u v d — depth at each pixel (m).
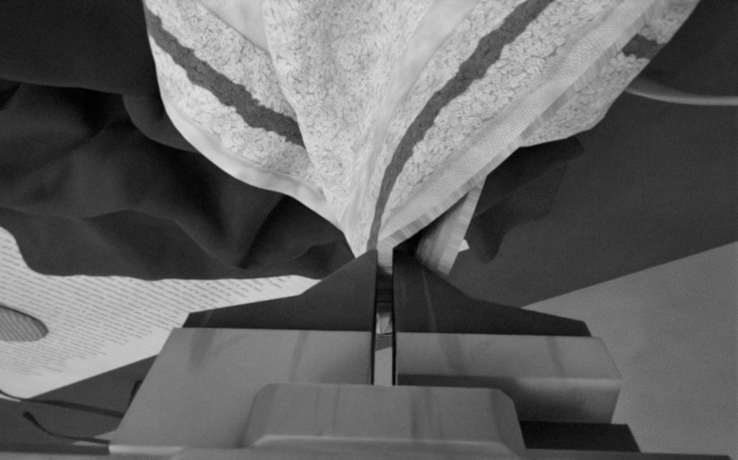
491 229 0.343
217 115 0.208
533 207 0.362
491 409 0.071
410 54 0.187
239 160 0.222
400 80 0.187
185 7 0.181
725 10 0.247
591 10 0.147
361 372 0.094
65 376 0.584
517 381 0.093
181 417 0.085
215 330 0.104
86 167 0.252
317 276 0.377
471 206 0.157
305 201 0.257
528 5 0.159
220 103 0.205
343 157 0.219
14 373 0.568
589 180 0.347
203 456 0.067
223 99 0.204
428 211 0.146
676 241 0.417
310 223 0.289
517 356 0.097
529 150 0.286
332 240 0.285
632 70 0.230
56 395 0.634
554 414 0.096
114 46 0.205
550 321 0.110
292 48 0.186
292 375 0.093
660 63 0.270
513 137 0.144
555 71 0.145
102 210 0.259
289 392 0.073
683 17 0.215
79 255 0.353
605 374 0.093
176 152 0.263
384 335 0.476
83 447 0.100
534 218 0.372
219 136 0.214
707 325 0.422
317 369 0.095
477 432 0.067
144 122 0.229
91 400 0.656
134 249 0.344
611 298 0.471
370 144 0.205
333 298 0.122
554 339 0.101
